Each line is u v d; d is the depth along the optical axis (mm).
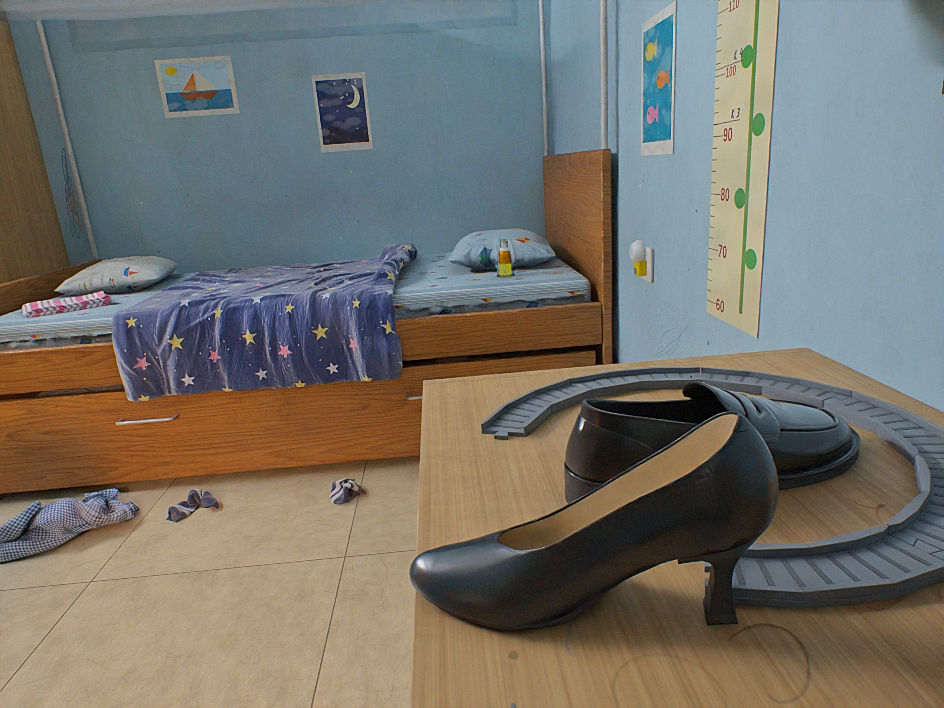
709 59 1123
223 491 1872
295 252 2658
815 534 464
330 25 2424
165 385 1788
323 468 1973
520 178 2631
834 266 817
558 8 2295
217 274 2414
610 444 488
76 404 1816
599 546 370
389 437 1908
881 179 718
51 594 1445
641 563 369
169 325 1758
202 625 1308
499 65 2503
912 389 697
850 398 690
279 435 1883
